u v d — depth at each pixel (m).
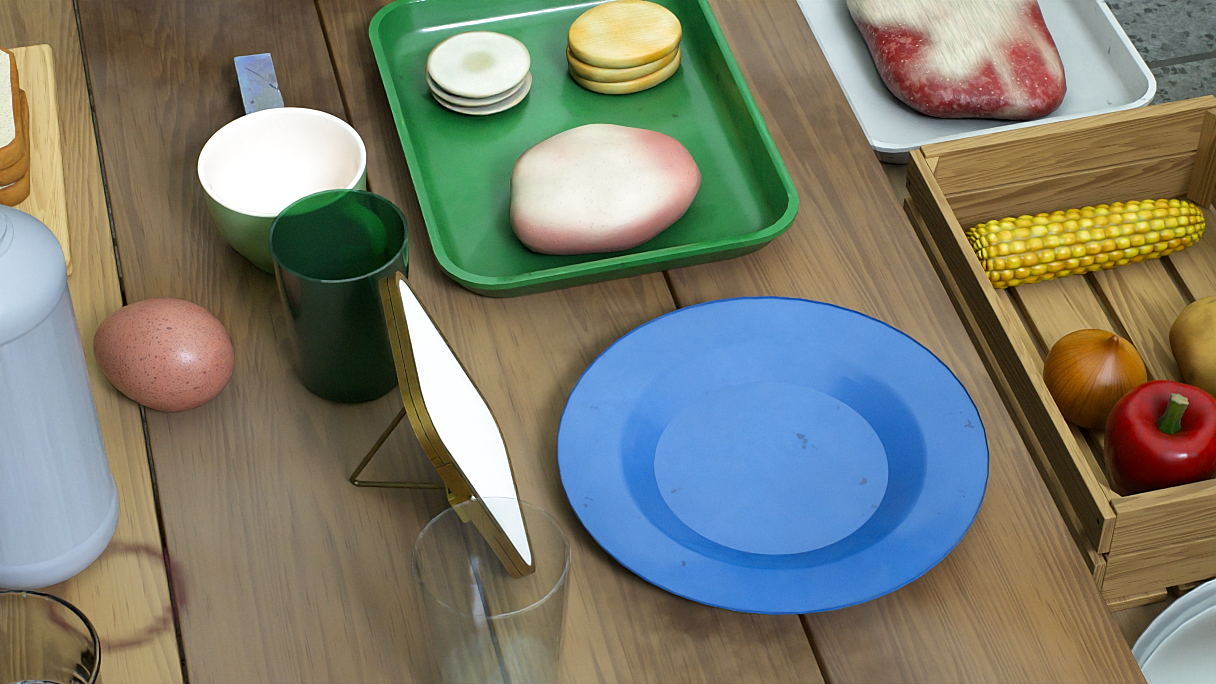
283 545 1.224
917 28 1.928
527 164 1.376
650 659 1.170
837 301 1.346
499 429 1.264
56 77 1.493
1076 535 1.543
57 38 1.521
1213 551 1.541
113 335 1.262
